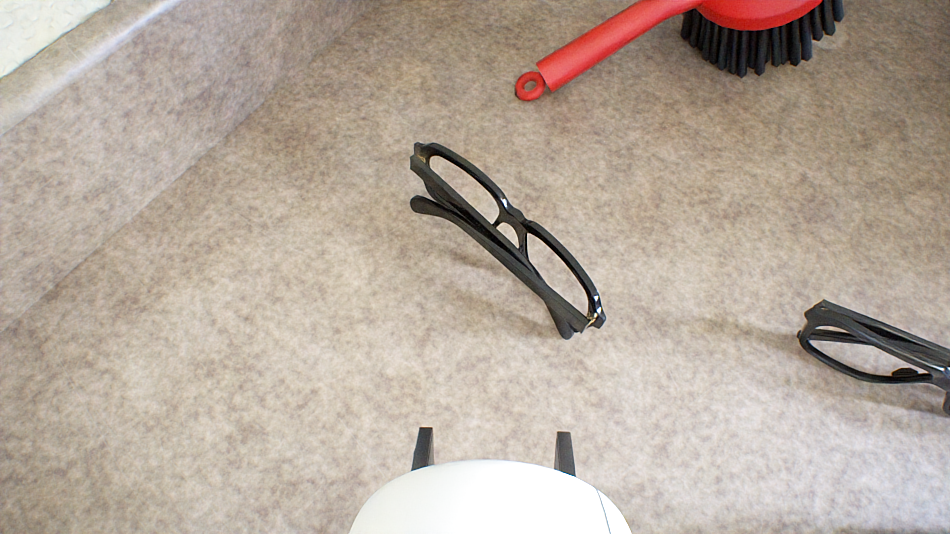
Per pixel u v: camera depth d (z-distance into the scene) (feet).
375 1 1.448
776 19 1.195
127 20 0.964
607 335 1.107
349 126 1.292
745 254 1.191
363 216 1.198
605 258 1.176
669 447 1.023
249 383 1.045
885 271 1.185
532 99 1.305
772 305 1.145
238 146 1.260
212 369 1.054
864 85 1.396
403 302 1.121
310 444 1.005
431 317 1.110
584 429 1.032
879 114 1.359
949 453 1.036
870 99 1.378
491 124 1.308
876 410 1.064
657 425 1.039
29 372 1.040
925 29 1.483
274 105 1.310
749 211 1.235
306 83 1.339
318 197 1.213
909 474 1.018
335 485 0.978
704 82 1.382
